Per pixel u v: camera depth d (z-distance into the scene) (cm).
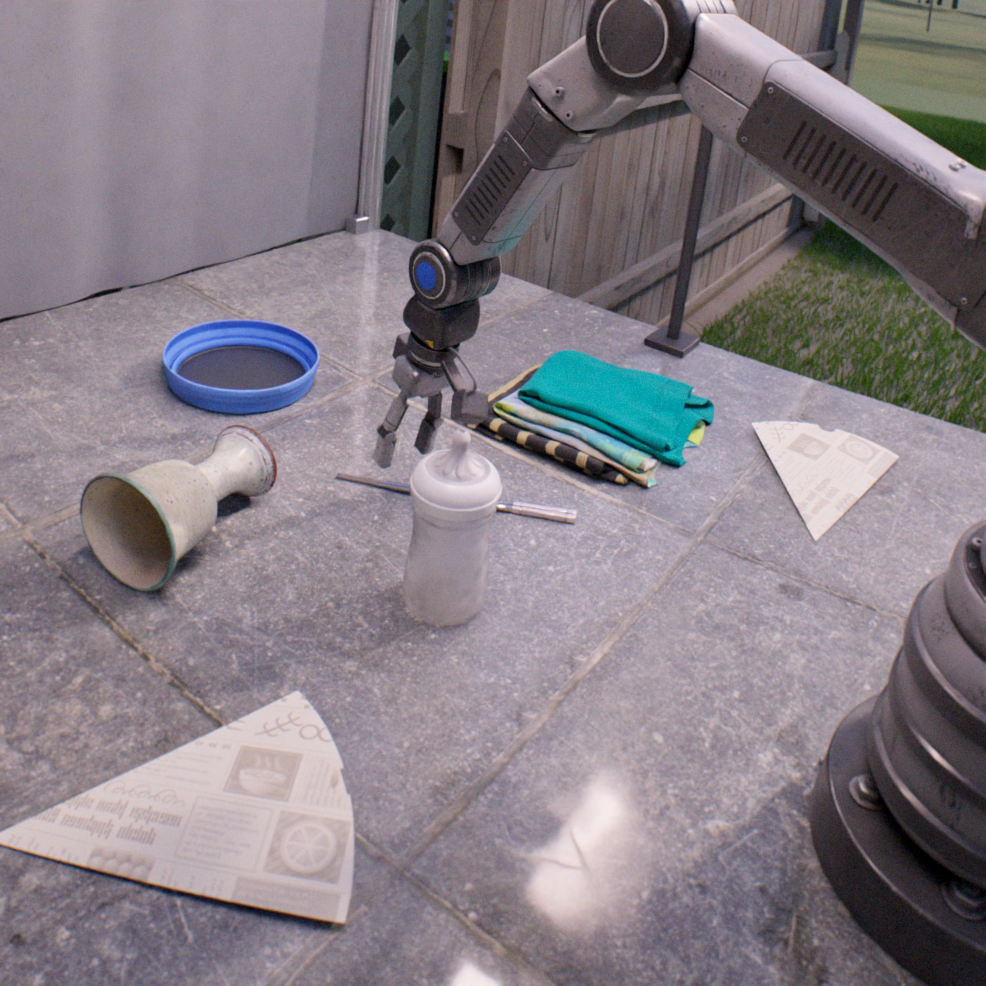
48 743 48.3
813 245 466.1
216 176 129.9
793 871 45.0
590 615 67.7
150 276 122.5
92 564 65.7
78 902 38.9
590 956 39.5
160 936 37.9
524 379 105.1
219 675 56.8
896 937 39.5
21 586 61.6
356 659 60.4
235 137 131.2
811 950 40.2
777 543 78.8
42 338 101.6
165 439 85.4
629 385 102.9
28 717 49.9
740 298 381.5
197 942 38.0
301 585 67.6
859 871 42.0
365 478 83.2
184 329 109.9
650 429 95.2
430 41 181.3
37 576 63.1
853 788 46.4
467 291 72.3
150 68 116.5
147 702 53.2
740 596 71.1
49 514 70.8
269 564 69.6
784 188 435.6
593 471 87.1
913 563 76.1
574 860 45.4
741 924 41.6
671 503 84.5
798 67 52.3
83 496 65.0
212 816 44.6
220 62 126.7
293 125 141.3
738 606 69.7
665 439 92.4
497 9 187.7
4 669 53.4
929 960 38.2
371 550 73.2
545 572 72.7
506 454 90.9
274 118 137.1
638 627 66.6
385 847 45.1
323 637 62.2
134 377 96.4
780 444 95.4
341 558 71.6
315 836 44.1
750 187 402.1
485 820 47.7
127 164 116.8
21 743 47.9
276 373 101.4
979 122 955.9
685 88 54.9
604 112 60.8
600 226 274.8
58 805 44.0
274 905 40.1
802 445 95.0
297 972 37.2
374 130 152.0
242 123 131.8
